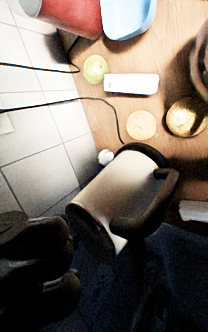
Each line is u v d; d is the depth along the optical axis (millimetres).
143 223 148
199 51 140
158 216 152
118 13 249
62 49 383
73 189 385
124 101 322
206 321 447
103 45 301
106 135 406
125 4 239
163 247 448
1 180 261
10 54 285
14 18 295
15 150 282
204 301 458
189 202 304
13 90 285
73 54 366
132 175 250
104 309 451
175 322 581
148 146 316
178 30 211
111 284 484
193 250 564
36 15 199
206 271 525
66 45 370
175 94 248
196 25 197
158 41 233
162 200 169
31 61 317
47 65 346
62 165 363
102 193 213
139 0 224
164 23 219
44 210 320
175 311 548
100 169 475
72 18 223
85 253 404
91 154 446
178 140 276
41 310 54
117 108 342
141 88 249
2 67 273
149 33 237
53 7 196
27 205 293
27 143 300
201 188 284
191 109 212
